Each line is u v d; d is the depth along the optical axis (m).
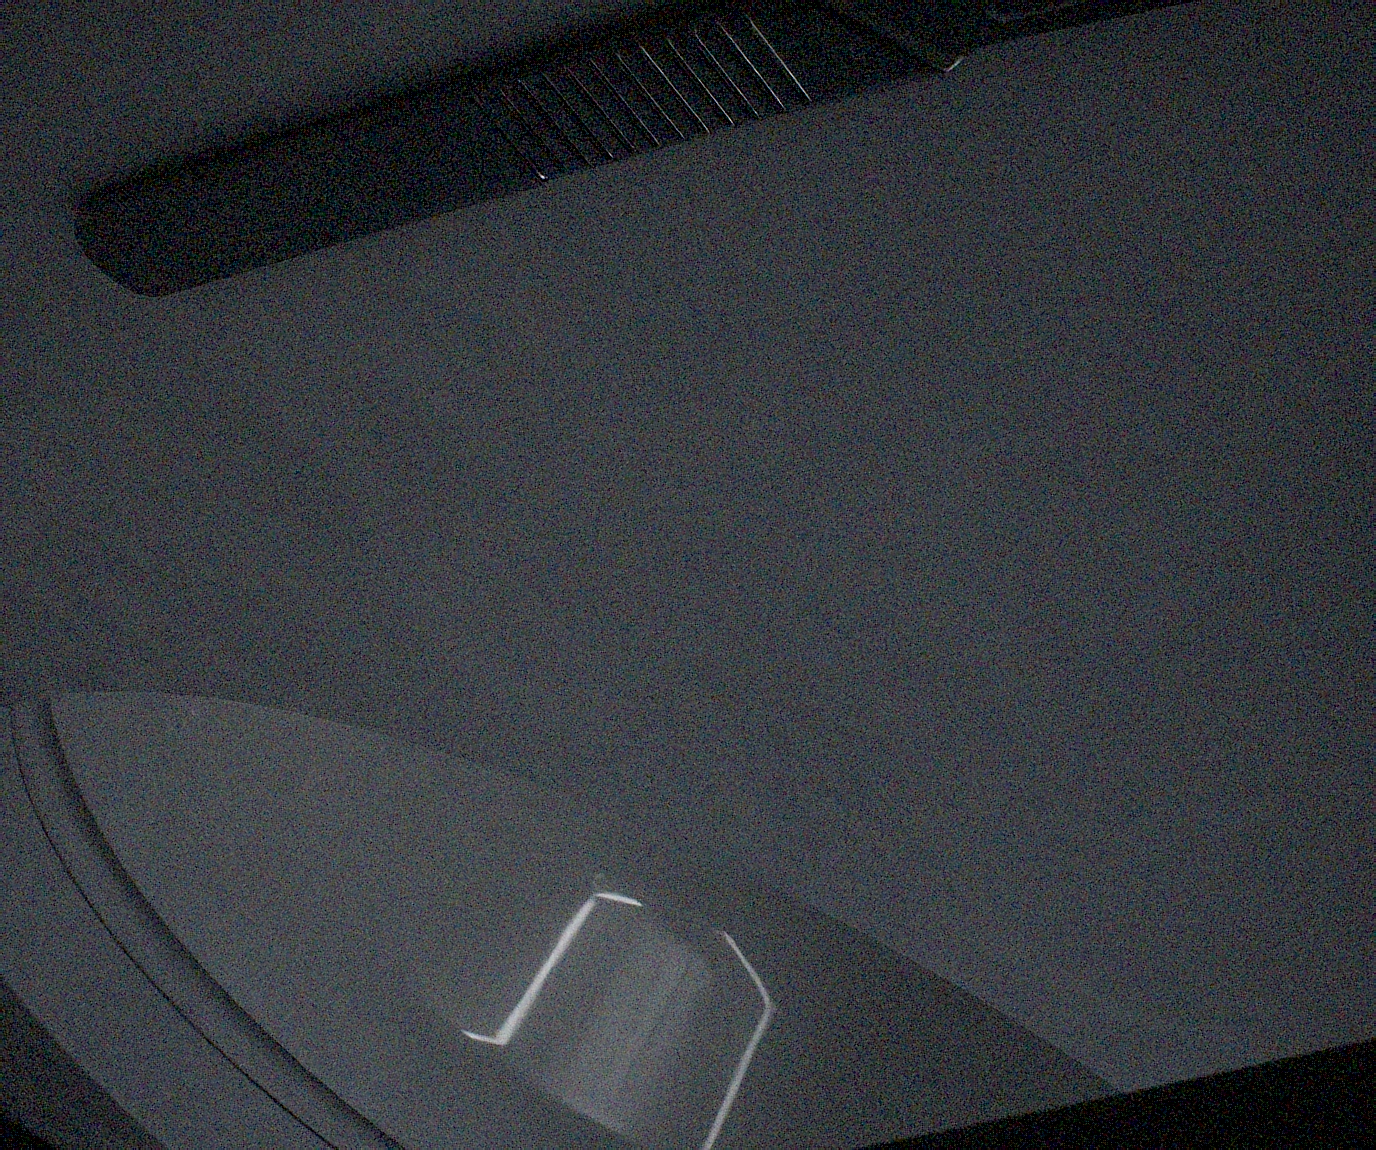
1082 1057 0.281
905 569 0.207
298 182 0.192
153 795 0.534
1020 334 0.174
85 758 0.496
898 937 0.274
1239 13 0.139
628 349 0.197
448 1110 0.646
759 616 0.225
